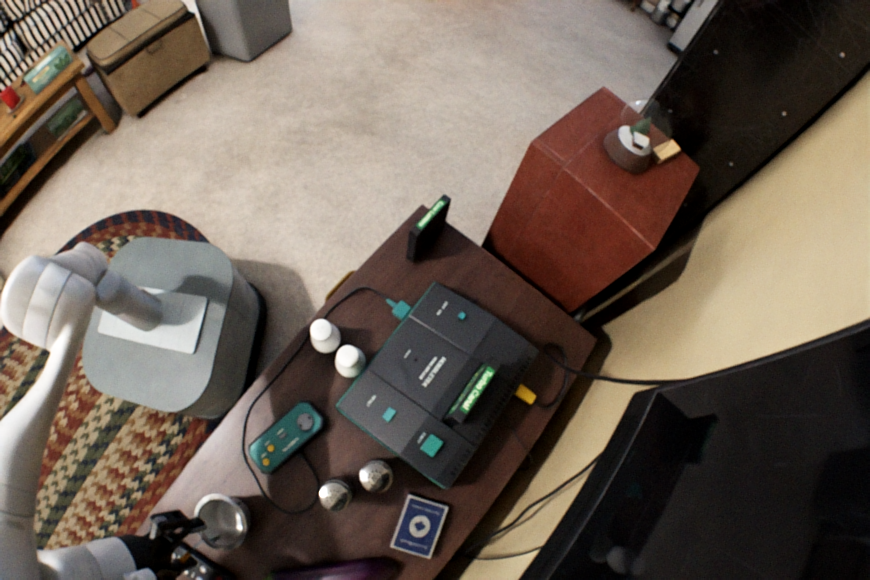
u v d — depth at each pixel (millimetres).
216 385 860
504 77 1737
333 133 1466
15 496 176
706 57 464
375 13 1829
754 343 346
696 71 497
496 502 758
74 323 274
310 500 540
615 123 578
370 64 1648
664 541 153
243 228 1273
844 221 269
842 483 80
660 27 2398
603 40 2078
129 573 276
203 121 1418
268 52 1617
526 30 1954
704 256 620
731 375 193
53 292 256
